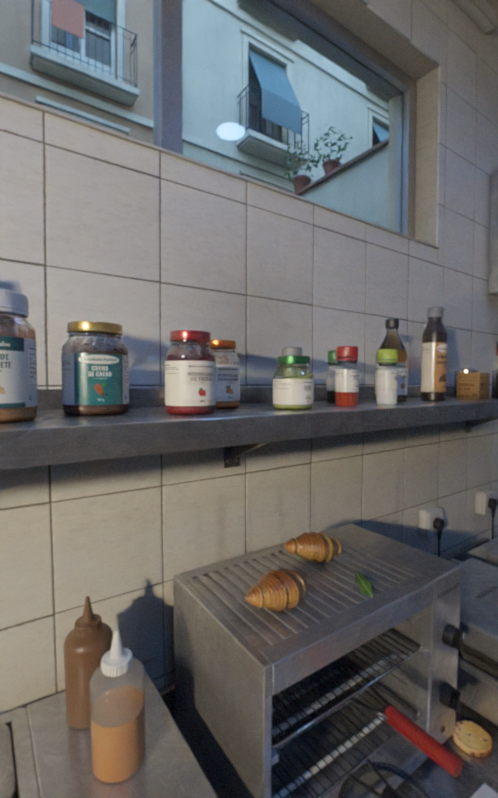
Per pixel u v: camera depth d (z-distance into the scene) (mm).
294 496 980
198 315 810
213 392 579
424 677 720
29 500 647
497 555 1180
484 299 1491
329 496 1051
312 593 659
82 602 702
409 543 1275
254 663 502
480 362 1492
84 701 577
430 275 1278
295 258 950
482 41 1415
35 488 652
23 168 622
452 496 1417
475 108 1401
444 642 721
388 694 760
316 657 536
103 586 722
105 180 694
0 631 630
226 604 632
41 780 502
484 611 878
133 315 734
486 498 1488
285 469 960
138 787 497
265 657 506
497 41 1479
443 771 714
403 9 1148
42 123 635
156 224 751
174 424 488
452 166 1329
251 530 909
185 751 548
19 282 626
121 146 707
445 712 748
